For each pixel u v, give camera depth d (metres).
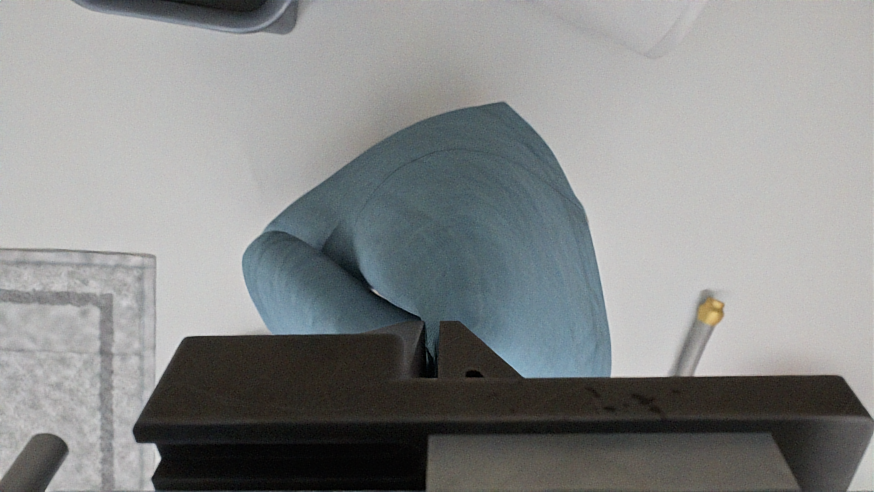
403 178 0.238
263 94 0.486
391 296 0.162
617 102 0.500
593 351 0.232
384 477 0.080
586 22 0.436
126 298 0.498
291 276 0.248
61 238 0.493
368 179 0.283
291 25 0.459
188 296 0.504
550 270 0.213
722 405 0.075
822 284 0.529
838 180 0.517
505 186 0.229
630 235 0.515
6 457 0.510
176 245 0.498
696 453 0.072
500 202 0.207
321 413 0.076
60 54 0.474
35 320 0.497
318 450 0.082
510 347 0.173
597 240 0.514
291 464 0.082
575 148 0.503
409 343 0.111
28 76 0.475
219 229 0.498
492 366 0.120
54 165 0.485
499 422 0.075
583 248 0.274
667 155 0.508
